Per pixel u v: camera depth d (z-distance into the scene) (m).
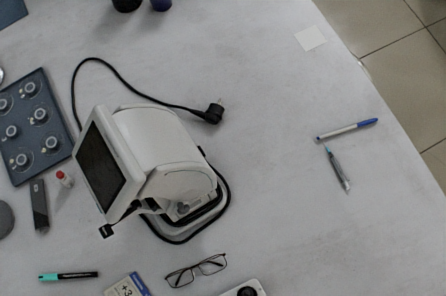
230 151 1.177
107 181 0.837
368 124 1.170
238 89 1.228
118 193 0.821
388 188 1.115
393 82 2.030
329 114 1.187
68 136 1.221
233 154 1.174
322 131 1.174
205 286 1.078
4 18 1.373
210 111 1.178
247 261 1.089
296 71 1.231
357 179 1.129
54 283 1.104
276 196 1.132
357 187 1.123
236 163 1.166
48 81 1.270
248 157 1.168
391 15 2.140
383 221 1.091
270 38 1.269
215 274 1.085
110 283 1.095
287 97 1.210
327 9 2.173
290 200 1.126
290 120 1.190
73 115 1.243
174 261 1.102
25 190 1.187
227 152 1.176
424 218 1.084
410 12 2.139
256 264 1.085
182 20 1.309
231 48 1.268
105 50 1.299
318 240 1.091
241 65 1.249
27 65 1.309
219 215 1.120
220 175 1.137
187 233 1.121
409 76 2.034
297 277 1.068
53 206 1.167
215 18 1.303
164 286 1.085
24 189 1.188
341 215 1.105
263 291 1.026
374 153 1.146
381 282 1.046
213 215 1.130
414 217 1.087
